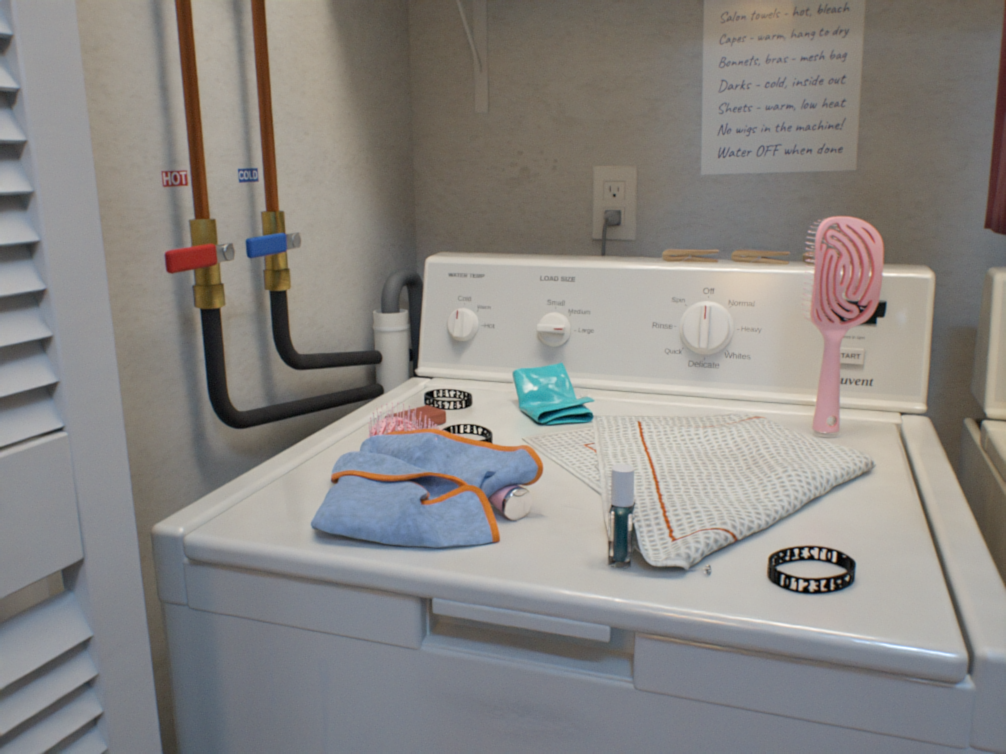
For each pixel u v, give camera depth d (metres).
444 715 0.714
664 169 1.339
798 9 1.230
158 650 0.942
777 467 0.826
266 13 1.049
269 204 1.027
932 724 0.585
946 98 1.198
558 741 0.685
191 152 0.893
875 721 0.597
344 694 0.742
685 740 0.649
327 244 1.219
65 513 0.577
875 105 1.228
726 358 1.145
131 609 0.636
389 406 1.136
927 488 0.838
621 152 1.353
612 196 1.368
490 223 1.447
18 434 0.546
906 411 1.073
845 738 0.609
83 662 0.612
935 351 1.275
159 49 0.883
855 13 1.209
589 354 1.202
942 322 1.263
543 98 1.373
